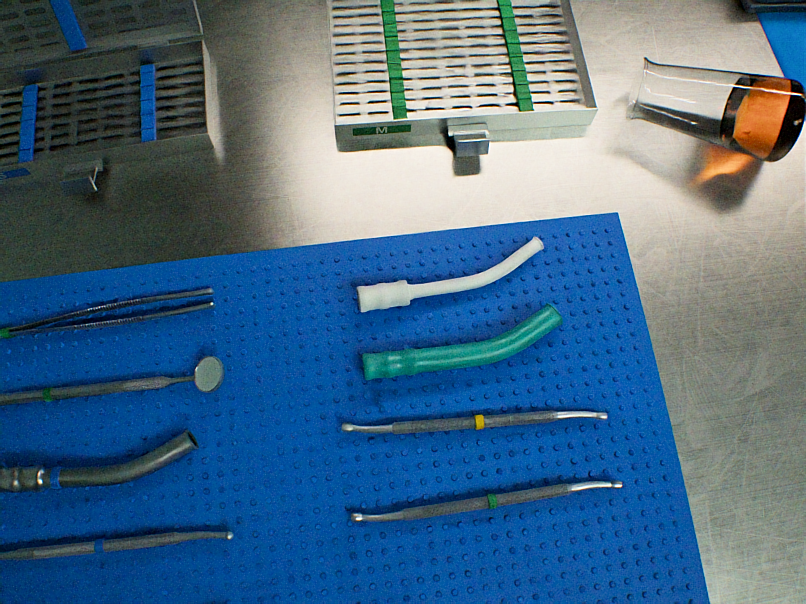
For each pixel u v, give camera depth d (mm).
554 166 437
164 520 358
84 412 376
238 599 346
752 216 427
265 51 465
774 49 474
